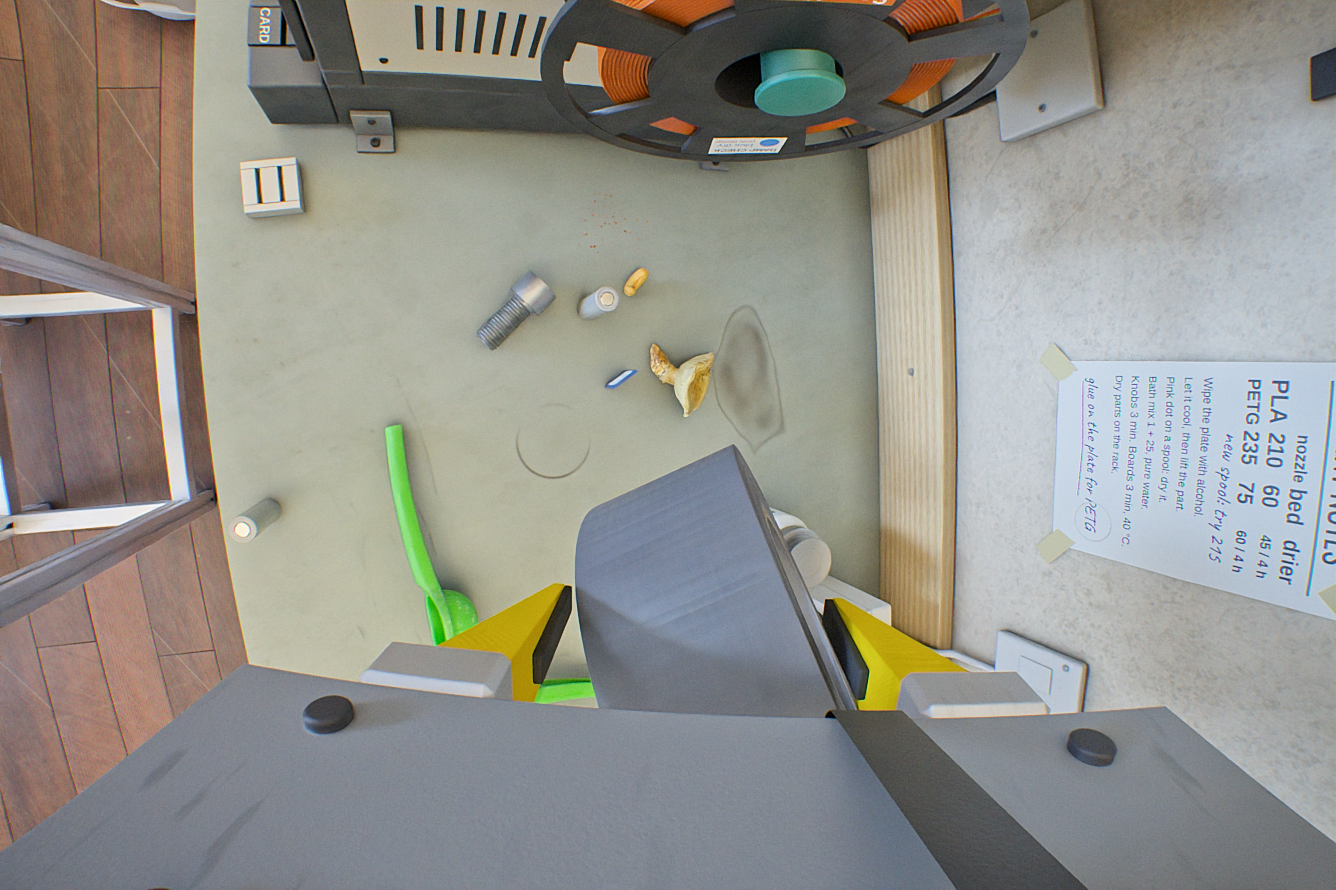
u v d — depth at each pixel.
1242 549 0.312
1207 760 0.061
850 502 0.604
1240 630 0.314
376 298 0.423
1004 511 0.492
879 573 0.627
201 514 1.019
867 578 0.621
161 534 0.848
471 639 0.103
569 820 0.055
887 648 0.109
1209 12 0.293
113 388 1.015
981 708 0.082
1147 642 0.374
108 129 0.968
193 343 1.073
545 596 0.131
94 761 1.021
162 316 0.940
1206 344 0.328
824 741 0.069
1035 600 0.466
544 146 0.461
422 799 0.055
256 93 0.325
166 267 1.039
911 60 0.218
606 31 0.192
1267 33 0.269
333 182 0.404
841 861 0.051
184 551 1.088
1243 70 0.283
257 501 0.400
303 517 0.414
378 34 0.289
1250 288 0.299
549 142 0.463
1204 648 0.336
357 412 0.424
